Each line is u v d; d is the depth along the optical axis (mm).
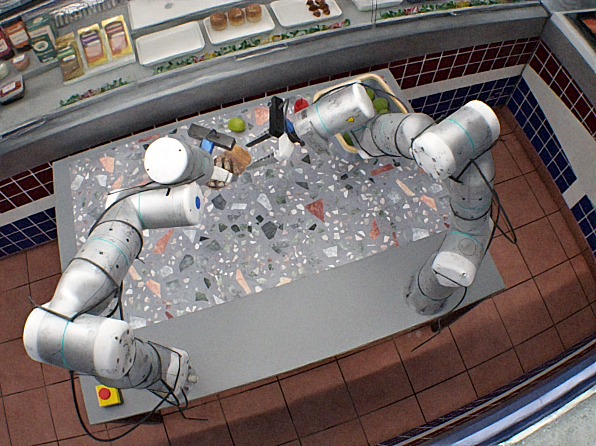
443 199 1673
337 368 2157
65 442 1977
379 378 2132
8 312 2263
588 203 2229
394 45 1942
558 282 2315
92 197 1690
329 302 1517
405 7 2059
